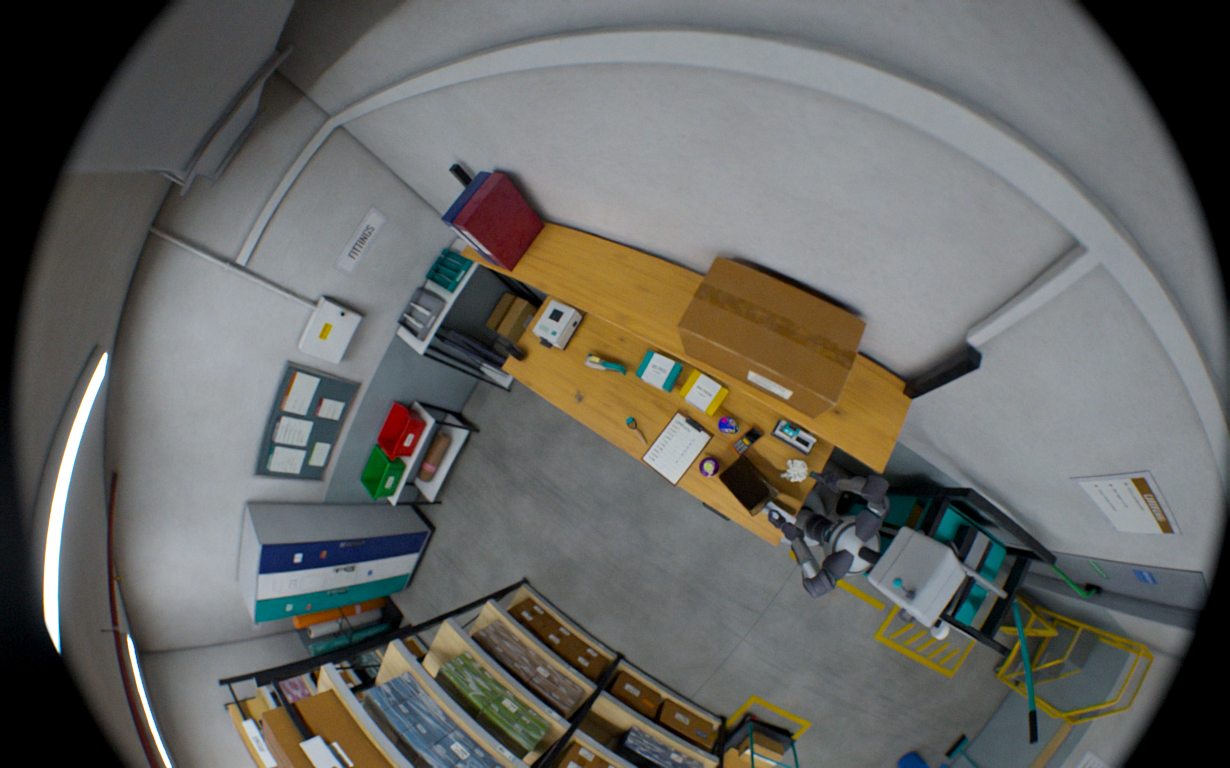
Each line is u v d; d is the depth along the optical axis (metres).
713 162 0.577
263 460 1.551
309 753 0.488
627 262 1.111
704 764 1.500
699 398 1.643
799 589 2.129
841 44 0.217
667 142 0.586
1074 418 0.345
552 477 2.830
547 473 2.850
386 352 2.199
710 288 0.800
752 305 0.763
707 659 2.194
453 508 3.062
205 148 0.206
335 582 2.049
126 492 0.555
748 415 1.634
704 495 1.620
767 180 0.543
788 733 1.800
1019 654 1.252
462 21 0.382
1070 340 0.268
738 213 0.688
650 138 0.597
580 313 2.010
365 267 1.730
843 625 1.962
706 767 1.490
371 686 1.270
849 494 1.946
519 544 2.798
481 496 2.993
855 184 0.422
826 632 1.990
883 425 0.795
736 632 2.187
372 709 0.946
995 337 0.436
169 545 0.871
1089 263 0.150
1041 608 1.196
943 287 0.461
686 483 1.656
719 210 0.717
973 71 0.126
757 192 0.590
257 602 1.349
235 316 1.094
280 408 1.574
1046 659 0.861
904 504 1.336
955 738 1.251
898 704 1.612
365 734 0.755
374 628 2.801
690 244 0.934
